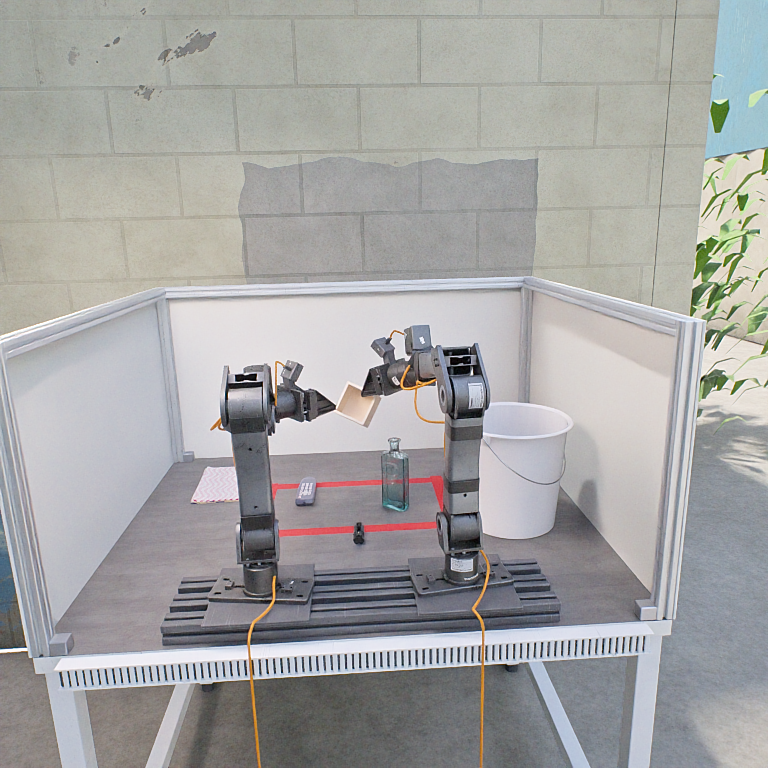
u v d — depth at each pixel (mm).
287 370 1418
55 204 2015
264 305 1899
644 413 1214
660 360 1144
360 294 1909
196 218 2058
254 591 1138
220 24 1925
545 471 1397
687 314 2268
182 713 1778
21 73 1917
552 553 1374
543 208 2136
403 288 1882
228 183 2039
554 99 2053
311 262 2121
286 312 1908
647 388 1198
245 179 2040
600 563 1329
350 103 2009
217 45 1939
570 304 1594
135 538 1489
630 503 1291
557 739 1667
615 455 1356
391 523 1532
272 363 1944
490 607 1109
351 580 1224
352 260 2130
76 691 1122
